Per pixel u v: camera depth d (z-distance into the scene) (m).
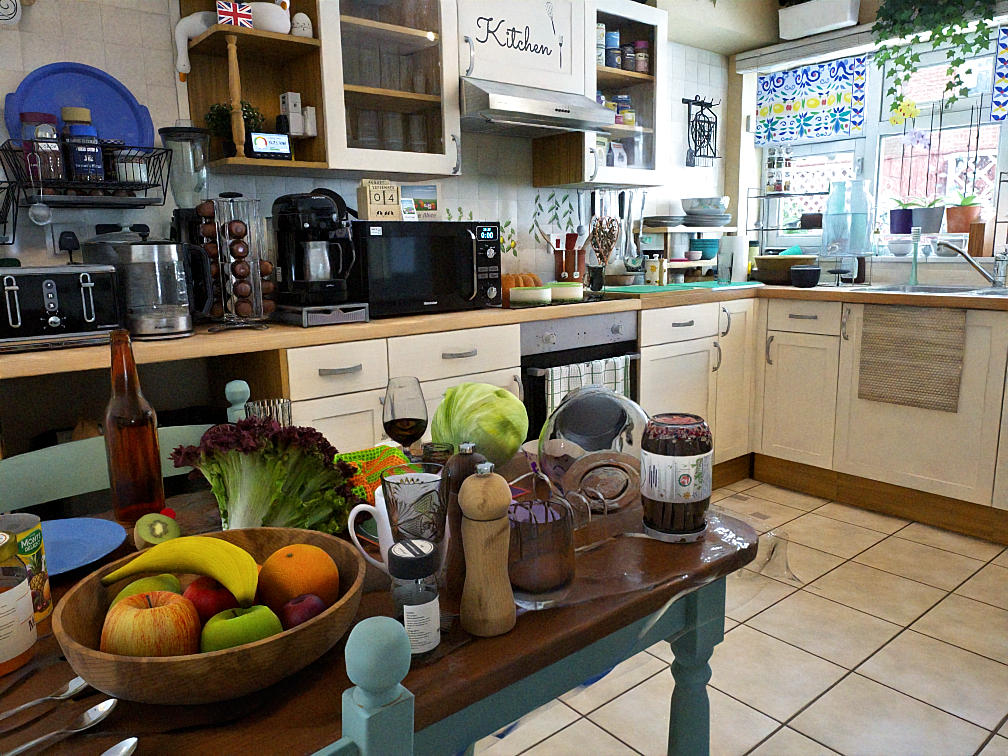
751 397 3.352
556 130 2.907
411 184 2.495
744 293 3.209
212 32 2.020
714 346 3.110
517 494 1.121
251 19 2.043
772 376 3.288
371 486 1.118
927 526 2.898
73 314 1.667
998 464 2.638
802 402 3.198
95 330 1.701
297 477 0.895
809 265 3.216
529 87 2.682
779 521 2.979
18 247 2.021
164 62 2.193
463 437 1.175
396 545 0.680
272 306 2.013
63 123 2.037
